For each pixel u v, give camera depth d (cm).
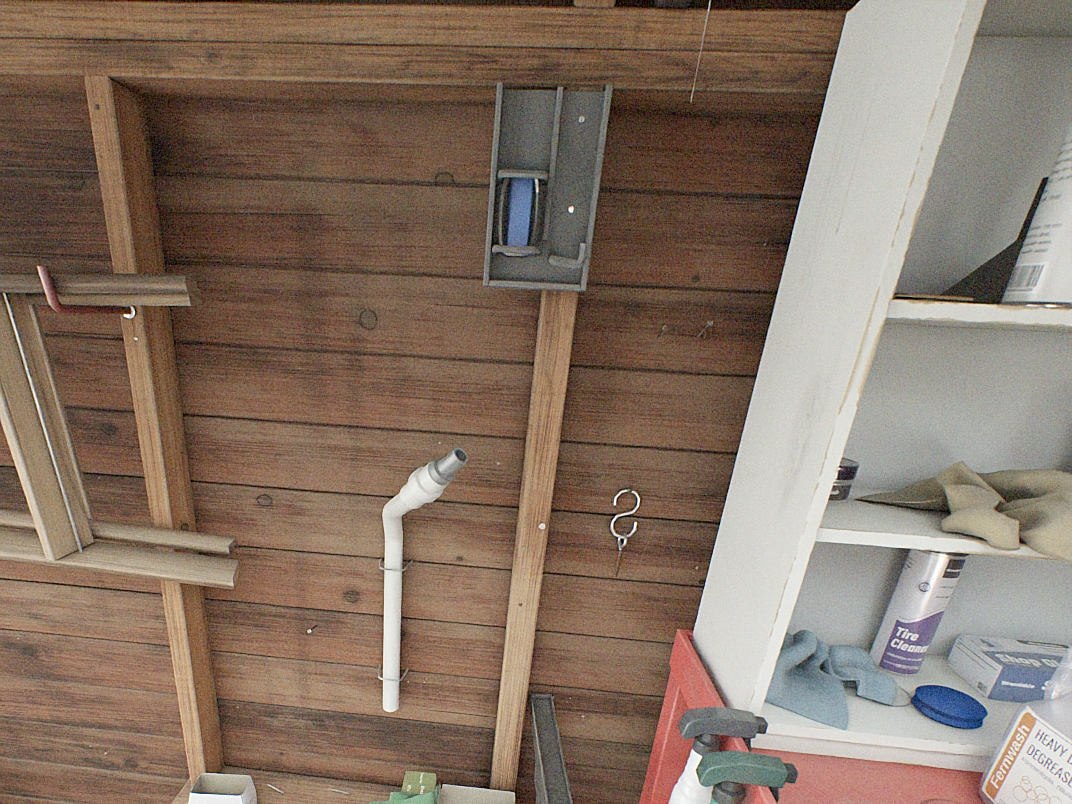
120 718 139.7
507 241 82.7
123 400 109.5
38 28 81.1
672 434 101.3
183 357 105.2
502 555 113.2
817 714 79.8
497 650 121.5
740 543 84.4
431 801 117.0
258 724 135.8
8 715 143.1
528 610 107.4
